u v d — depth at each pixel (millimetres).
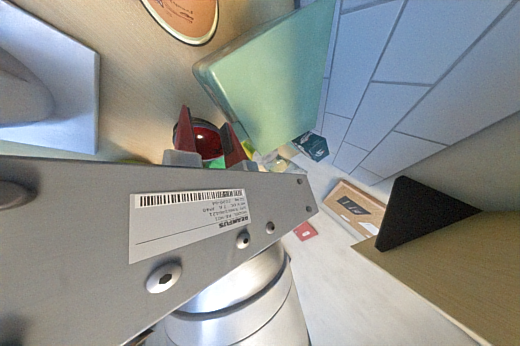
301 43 105
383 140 212
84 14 110
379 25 123
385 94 161
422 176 216
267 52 101
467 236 151
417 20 106
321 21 98
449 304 94
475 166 154
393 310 927
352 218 711
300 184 83
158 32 134
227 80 106
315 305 1101
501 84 99
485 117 116
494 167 142
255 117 148
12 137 146
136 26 125
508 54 89
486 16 85
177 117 211
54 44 110
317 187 857
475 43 95
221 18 143
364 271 1082
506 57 90
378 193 356
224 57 94
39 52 111
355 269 1110
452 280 109
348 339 945
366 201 416
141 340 1378
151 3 104
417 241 189
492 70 97
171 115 204
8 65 101
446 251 144
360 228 744
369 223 555
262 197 52
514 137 117
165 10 101
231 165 86
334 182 549
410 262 154
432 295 105
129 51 136
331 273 1160
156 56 147
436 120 143
